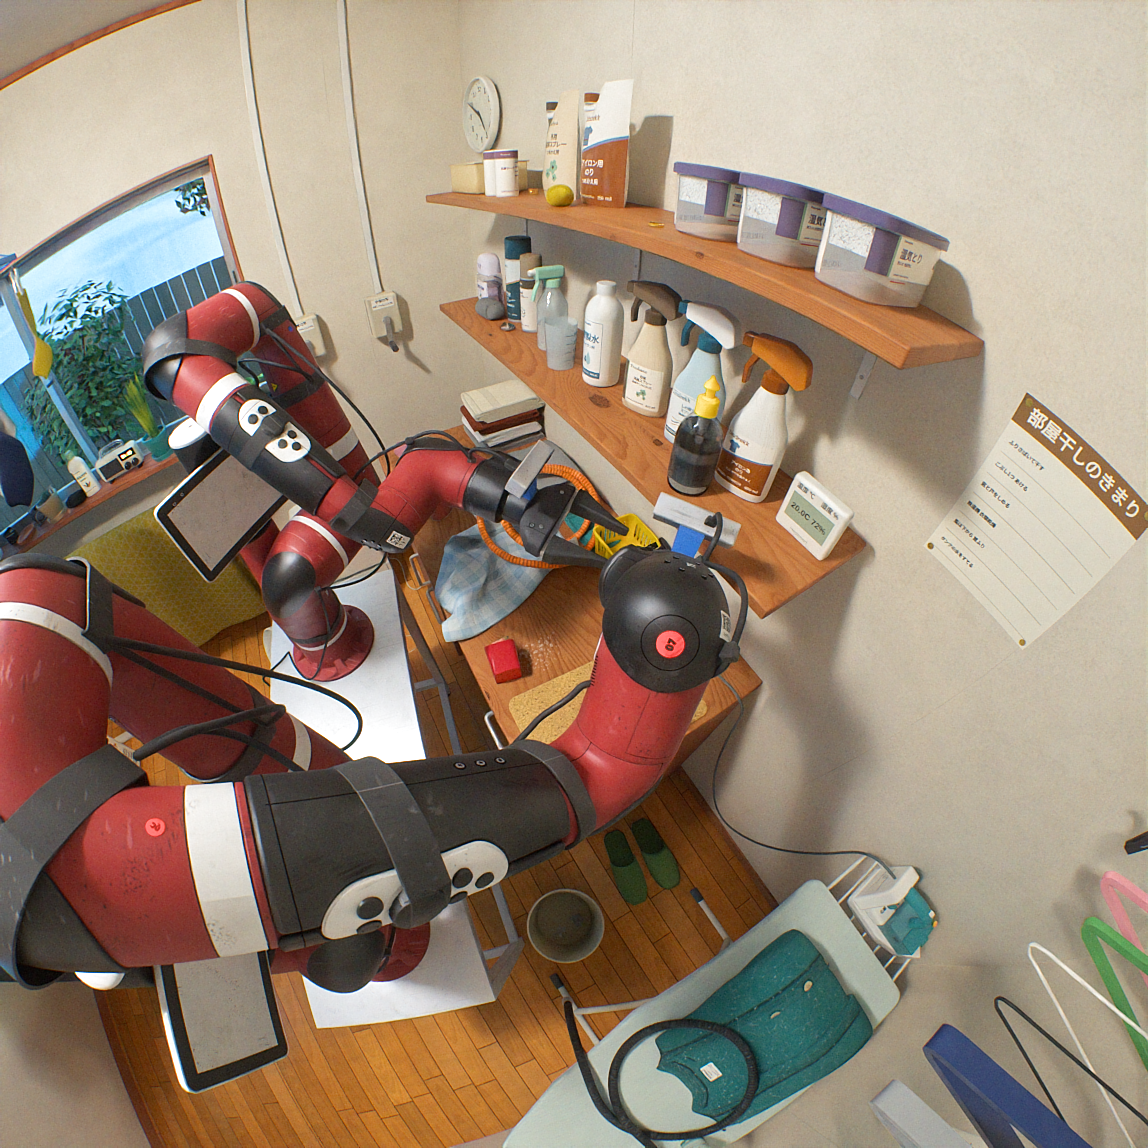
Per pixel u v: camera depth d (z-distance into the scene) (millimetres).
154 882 106
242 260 955
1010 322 265
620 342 726
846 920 591
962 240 265
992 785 433
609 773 298
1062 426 257
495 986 584
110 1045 515
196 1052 138
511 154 628
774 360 453
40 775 95
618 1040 493
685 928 1174
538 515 606
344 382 1446
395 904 172
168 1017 139
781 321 528
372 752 816
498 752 282
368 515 531
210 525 554
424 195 1100
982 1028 287
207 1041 156
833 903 616
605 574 404
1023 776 382
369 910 162
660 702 287
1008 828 406
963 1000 387
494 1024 971
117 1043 553
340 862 161
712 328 515
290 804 167
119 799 121
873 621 586
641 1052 476
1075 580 287
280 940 138
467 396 1300
